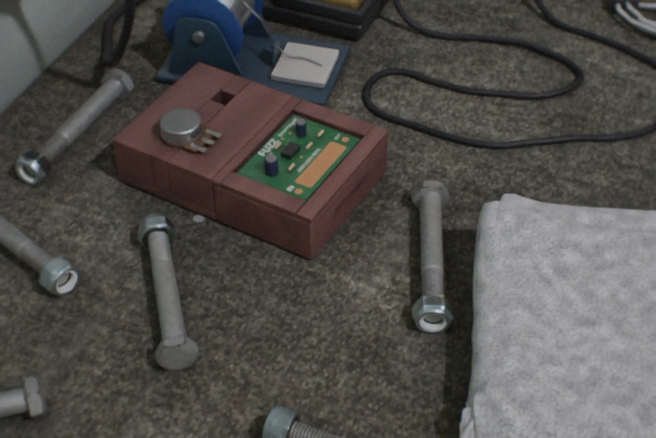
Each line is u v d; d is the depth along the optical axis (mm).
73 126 742
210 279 667
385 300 654
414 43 828
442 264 657
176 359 612
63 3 815
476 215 703
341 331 638
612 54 818
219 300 655
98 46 828
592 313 603
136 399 606
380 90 790
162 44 830
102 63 814
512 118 768
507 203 646
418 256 679
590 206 708
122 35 721
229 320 645
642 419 553
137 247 685
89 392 610
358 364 622
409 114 772
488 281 619
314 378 615
